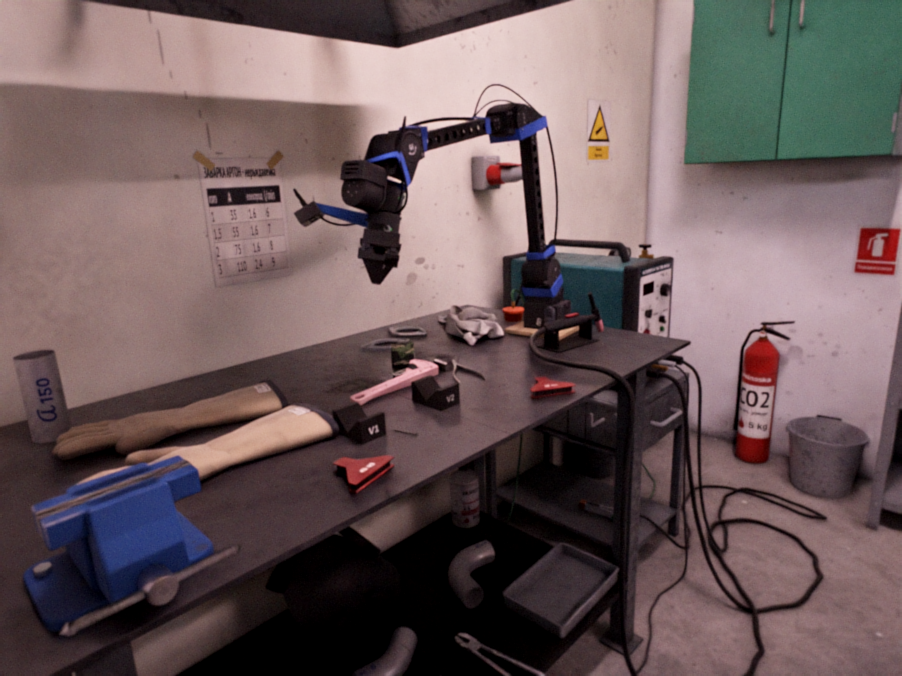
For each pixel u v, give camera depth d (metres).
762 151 2.213
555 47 2.198
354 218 1.023
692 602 1.809
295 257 1.559
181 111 1.303
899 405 1.993
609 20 2.421
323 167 1.578
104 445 0.957
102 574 0.558
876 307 2.323
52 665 0.537
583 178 2.462
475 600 1.528
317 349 1.510
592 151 2.474
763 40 2.135
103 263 1.240
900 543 2.042
